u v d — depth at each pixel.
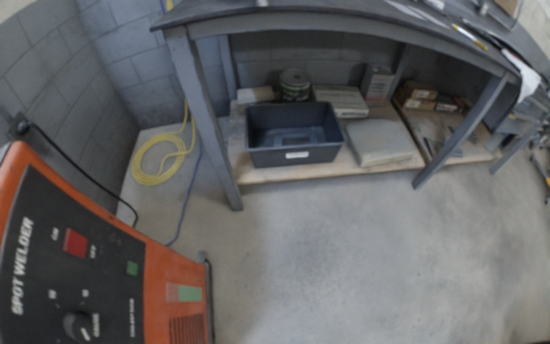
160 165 1.227
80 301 0.156
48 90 0.510
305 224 1.005
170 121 1.385
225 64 1.005
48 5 0.323
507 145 0.983
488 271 0.716
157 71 1.026
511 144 0.970
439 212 0.976
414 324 0.680
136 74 1.006
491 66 0.329
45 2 0.295
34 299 0.088
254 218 1.033
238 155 0.998
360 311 0.764
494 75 0.380
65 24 0.487
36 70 0.408
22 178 0.107
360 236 0.954
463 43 0.284
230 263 0.919
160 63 0.985
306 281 0.862
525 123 0.526
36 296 0.092
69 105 0.668
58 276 0.134
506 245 0.763
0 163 0.084
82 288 0.167
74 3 0.481
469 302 0.657
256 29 0.338
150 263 0.362
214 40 0.930
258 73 1.146
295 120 1.031
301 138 1.018
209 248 0.958
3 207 0.079
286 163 0.928
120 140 1.150
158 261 0.396
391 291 0.793
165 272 0.416
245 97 1.106
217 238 0.983
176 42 0.332
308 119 1.030
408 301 0.751
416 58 1.007
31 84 0.400
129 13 0.676
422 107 1.148
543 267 0.517
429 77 1.123
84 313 0.154
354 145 0.958
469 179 1.073
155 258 0.386
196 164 1.200
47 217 0.138
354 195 1.072
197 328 0.508
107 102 0.986
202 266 0.681
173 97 1.212
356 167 0.939
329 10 0.285
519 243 0.732
